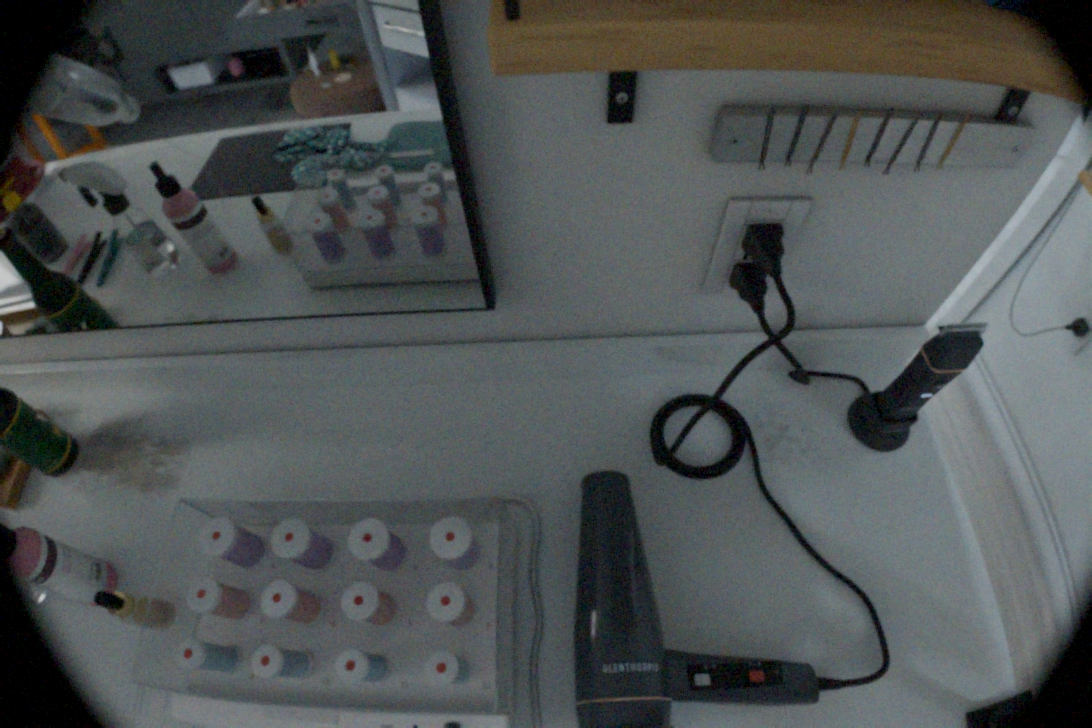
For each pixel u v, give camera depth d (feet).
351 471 1.808
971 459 4.605
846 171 1.277
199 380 1.948
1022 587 3.893
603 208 1.372
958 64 0.619
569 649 1.470
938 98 1.092
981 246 1.501
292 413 1.948
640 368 1.956
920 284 1.656
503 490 1.753
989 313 4.736
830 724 1.315
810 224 1.432
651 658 1.248
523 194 1.326
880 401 1.722
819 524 1.645
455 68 1.045
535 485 1.759
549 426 1.883
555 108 1.130
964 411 4.897
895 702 1.329
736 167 1.270
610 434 1.857
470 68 1.046
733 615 1.503
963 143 1.148
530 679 1.413
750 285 1.484
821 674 1.393
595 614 1.323
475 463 1.811
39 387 1.972
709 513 1.684
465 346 1.859
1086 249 3.514
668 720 1.190
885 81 1.066
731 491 1.723
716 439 1.833
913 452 1.769
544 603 1.546
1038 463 4.127
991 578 3.972
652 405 1.919
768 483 1.733
